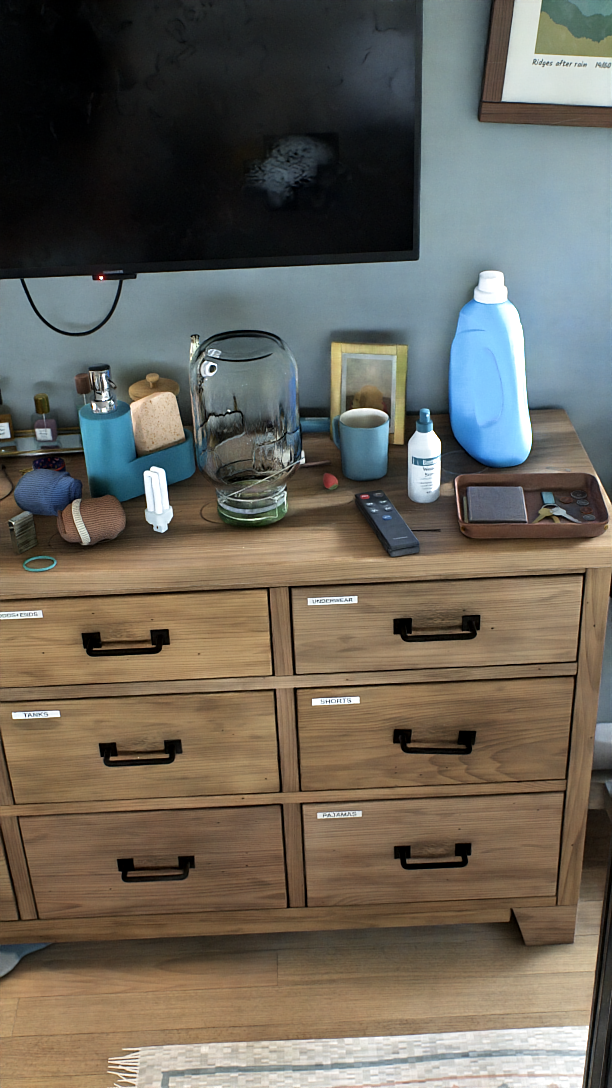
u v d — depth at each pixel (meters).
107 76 1.801
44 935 2.254
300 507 1.975
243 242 1.946
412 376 2.248
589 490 1.970
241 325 2.191
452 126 2.029
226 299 2.167
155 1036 2.159
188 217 1.921
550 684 1.990
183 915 2.235
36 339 2.195
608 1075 1.685
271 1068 2.089
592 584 1.900
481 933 2.327
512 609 1.916
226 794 2.096
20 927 2.240
